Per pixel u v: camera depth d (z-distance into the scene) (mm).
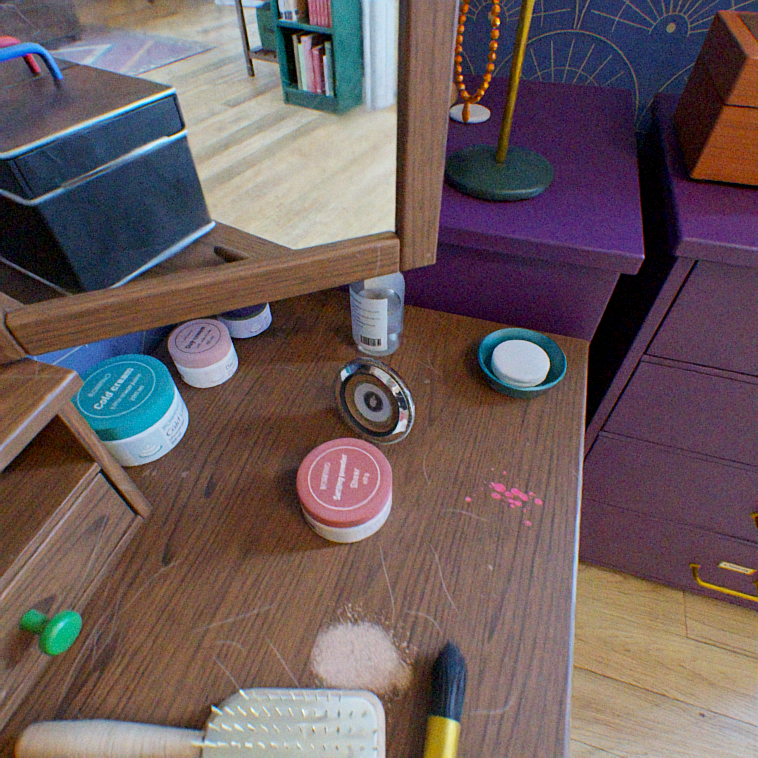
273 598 363
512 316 576
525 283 538
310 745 280
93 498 342
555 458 443
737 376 597
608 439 747
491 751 302
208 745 284
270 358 530
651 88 776
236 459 444
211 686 326
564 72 796
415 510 410
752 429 649
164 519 405
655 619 1049
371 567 378
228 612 357
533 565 378
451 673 309
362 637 344
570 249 481
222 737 294
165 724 312
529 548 387
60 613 304
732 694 957
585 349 537
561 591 365
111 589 368
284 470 436
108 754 283
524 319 574
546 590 366
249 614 356
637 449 744
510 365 492
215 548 389
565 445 452
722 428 663
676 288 540
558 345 541
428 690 323
